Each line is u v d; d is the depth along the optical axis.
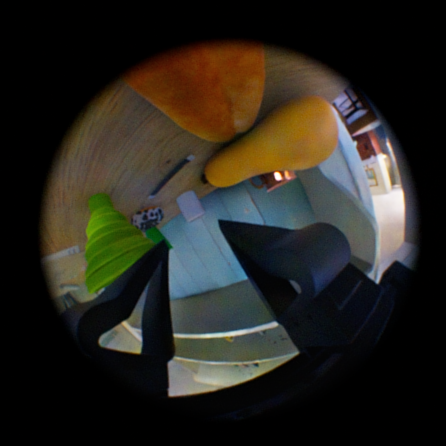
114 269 0.055
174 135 0.081
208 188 0.311
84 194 0.057
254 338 0.351
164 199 0.209
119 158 0.062
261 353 0.272
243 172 0.142
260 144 0.105
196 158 0.142
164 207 0.249
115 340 0.733
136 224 0.174
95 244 0.054
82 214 0.070
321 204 0.264
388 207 1.093
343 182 0.291
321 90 0.058
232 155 0.127
